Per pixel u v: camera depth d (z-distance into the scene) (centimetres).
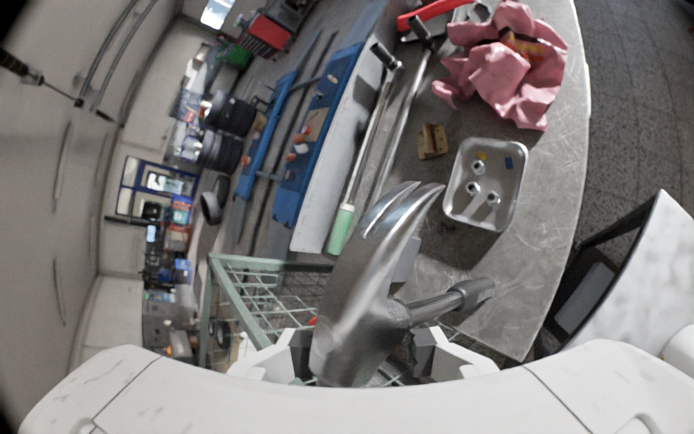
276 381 7.8
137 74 371.4
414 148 44.7
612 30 51.6
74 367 164.1
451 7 37.2
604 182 69.8
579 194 24.2
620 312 18.6
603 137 69.6
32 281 92.5
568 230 24.9
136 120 454.7
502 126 33.3
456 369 7.4
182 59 484.7
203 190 586.4
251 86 476.4
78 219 272.6
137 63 337.5
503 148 32.3
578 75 23.4
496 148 33.2
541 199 28.2
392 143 45.8
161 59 434.3
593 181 74.0
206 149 328.8
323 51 263.2
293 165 216.3
